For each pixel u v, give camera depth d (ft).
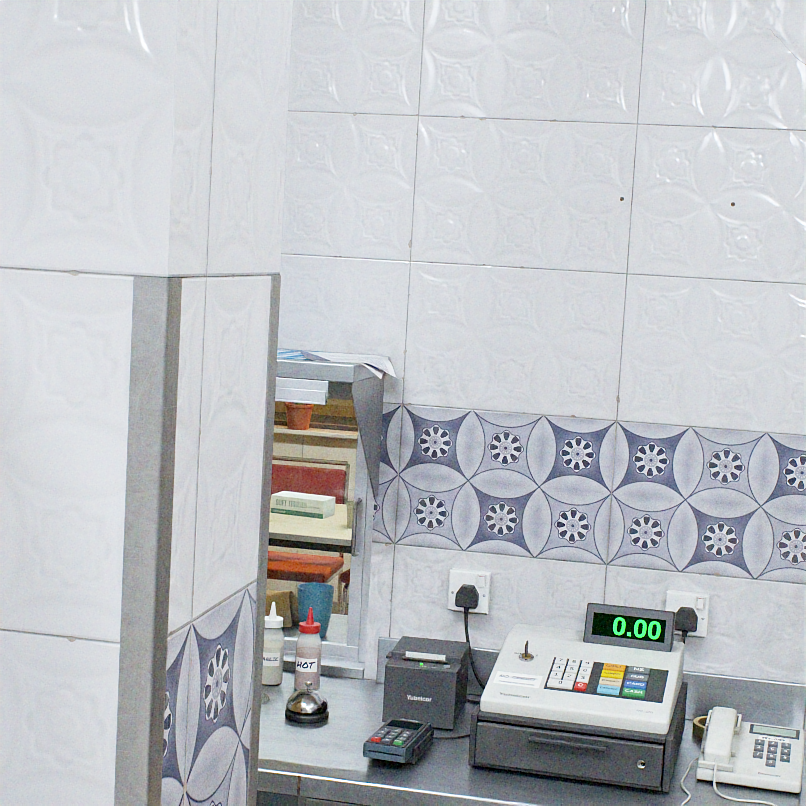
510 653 9.788
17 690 4.262
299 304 10.877
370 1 10.580
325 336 10.856
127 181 4.064
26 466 4.198
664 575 10.486
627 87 10.257
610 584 10.571
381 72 10.607
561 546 10.622
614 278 10.385
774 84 10.052
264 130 4.754
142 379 4.097
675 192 10.249
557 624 10.676
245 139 4.587
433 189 10.599
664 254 10.299
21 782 4.284
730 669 10.444
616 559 10.547
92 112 4.068
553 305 10.490
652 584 10.509
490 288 10.573
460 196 10.563
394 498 10.850
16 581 4.234
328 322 10.843
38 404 4.174
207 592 4.564
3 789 4.298
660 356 10.364
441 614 10.849
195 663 4.508
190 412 4.308
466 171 10.539
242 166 4.579
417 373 10.736
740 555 10.364
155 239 4.061
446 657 10.107
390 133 10.630
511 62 10.408
